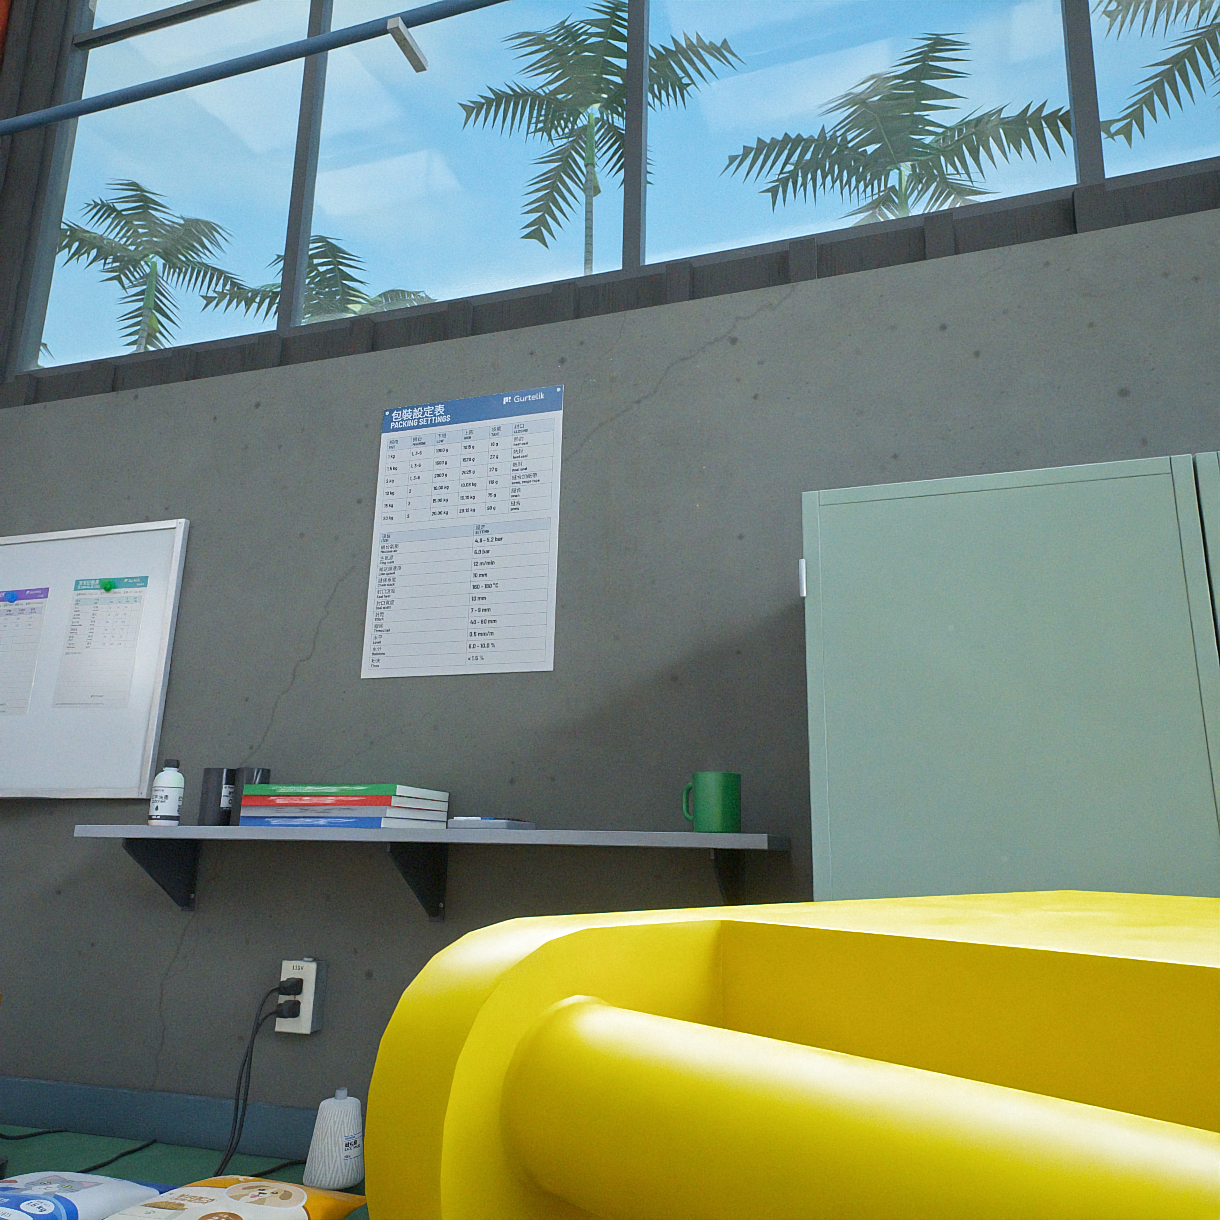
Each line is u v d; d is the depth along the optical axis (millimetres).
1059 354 1671
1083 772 1099
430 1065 369
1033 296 1710
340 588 2040
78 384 2500
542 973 391
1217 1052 309
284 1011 1757
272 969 1877
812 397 1799
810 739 1204
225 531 2178
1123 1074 327
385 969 1801
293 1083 1806
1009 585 1172
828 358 1807
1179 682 1090
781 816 1635
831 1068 295
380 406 2121
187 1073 1882
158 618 2156
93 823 2099
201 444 2263
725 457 1827
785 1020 428
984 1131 250
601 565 1856
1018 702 1138
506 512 1951
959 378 1718
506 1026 376
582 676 1814
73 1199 1329
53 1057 1988
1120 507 1154
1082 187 1745
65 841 2112
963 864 1116
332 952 1844
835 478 1747
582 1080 346
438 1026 379
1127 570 1135
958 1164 246
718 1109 302
